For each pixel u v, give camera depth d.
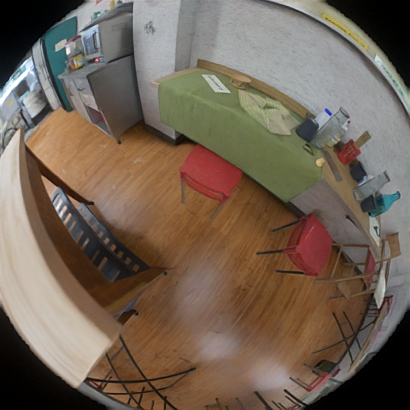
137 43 0.490
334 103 0.394
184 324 0.757
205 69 0.649
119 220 0.982
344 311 0.809
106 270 0.485
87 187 1.030
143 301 0.784
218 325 0.780
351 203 0.404
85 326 0.074
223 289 0.902
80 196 0.791
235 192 1.215
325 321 0.780
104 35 0.291
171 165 1.230
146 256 0.920
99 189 1.045
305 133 0.449
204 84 0.536
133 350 0.569
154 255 0.932
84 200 0.849
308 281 0.977
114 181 1.095
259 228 1.121
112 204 1.019
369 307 0.691
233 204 1.170
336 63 0.217
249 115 0.464
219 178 0.695
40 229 0.124
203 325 0.770
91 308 0.104
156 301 0.802
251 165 0.607
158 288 0.844
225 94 0.515
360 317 0.699
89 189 1.027
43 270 0.083
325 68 0.284
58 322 0.058
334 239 1.068
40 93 0.838
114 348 0.528
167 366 0.546
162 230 1.010
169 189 1.141
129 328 0.663
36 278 0.072
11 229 0.074
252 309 0.854
